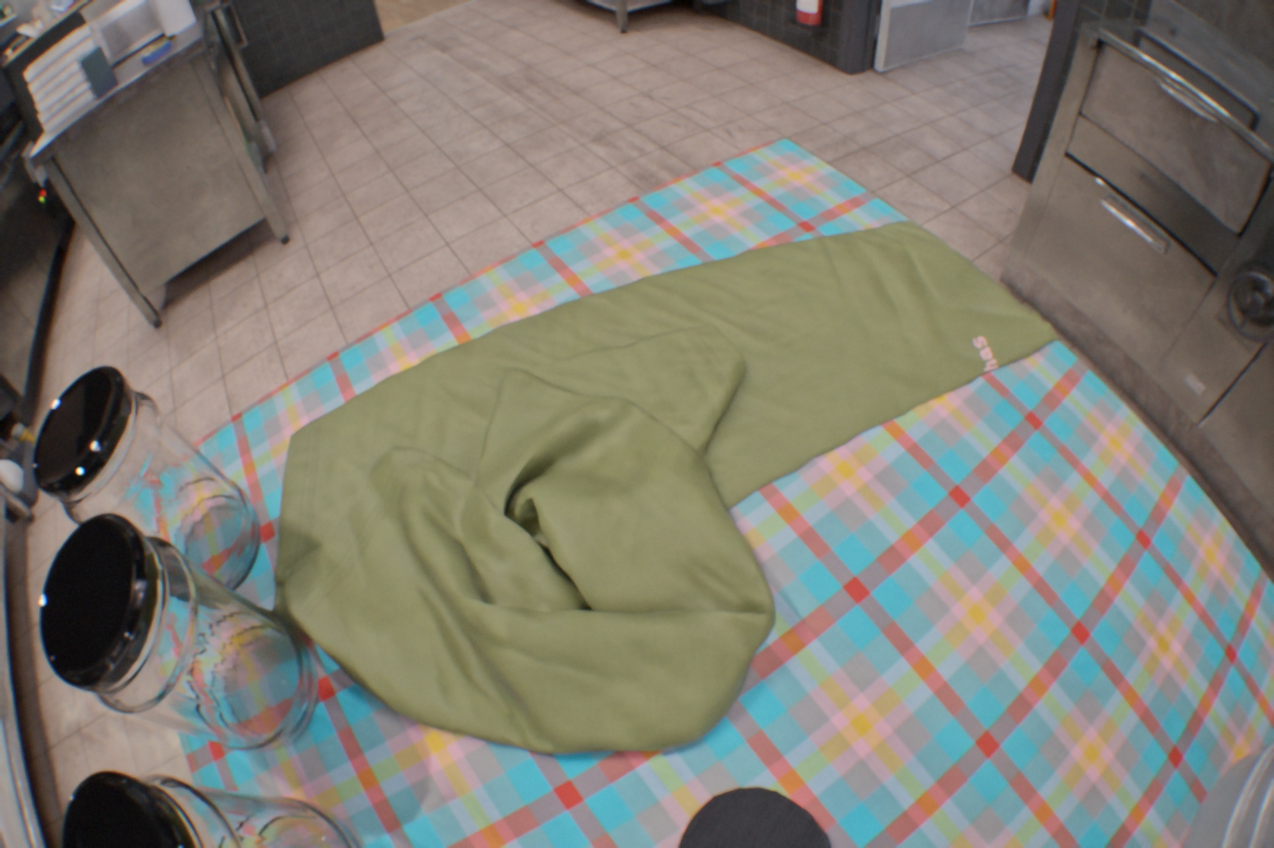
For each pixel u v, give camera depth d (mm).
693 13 2986
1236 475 1125
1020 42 2893
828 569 349
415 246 1950
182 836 143
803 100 2331
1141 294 1198
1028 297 1625
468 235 1952
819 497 374
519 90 2535
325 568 355
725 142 2154
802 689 312
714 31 2808
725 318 456
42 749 1027
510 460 376
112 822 138
